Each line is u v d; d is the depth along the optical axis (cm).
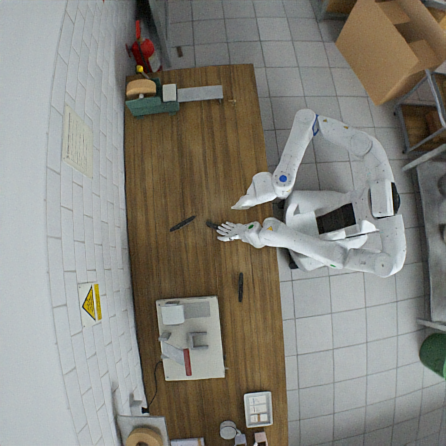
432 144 262.8
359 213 146.9
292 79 285.4
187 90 180.9
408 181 276.3
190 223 181.0
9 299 66.2
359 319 263.7
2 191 67.6
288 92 283.9
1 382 55.7
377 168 120.8
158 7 209.2
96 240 132.5
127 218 181.3
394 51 217.5
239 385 171.9
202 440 165.2
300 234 146.3
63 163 104.4
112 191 160.6
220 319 175.9
